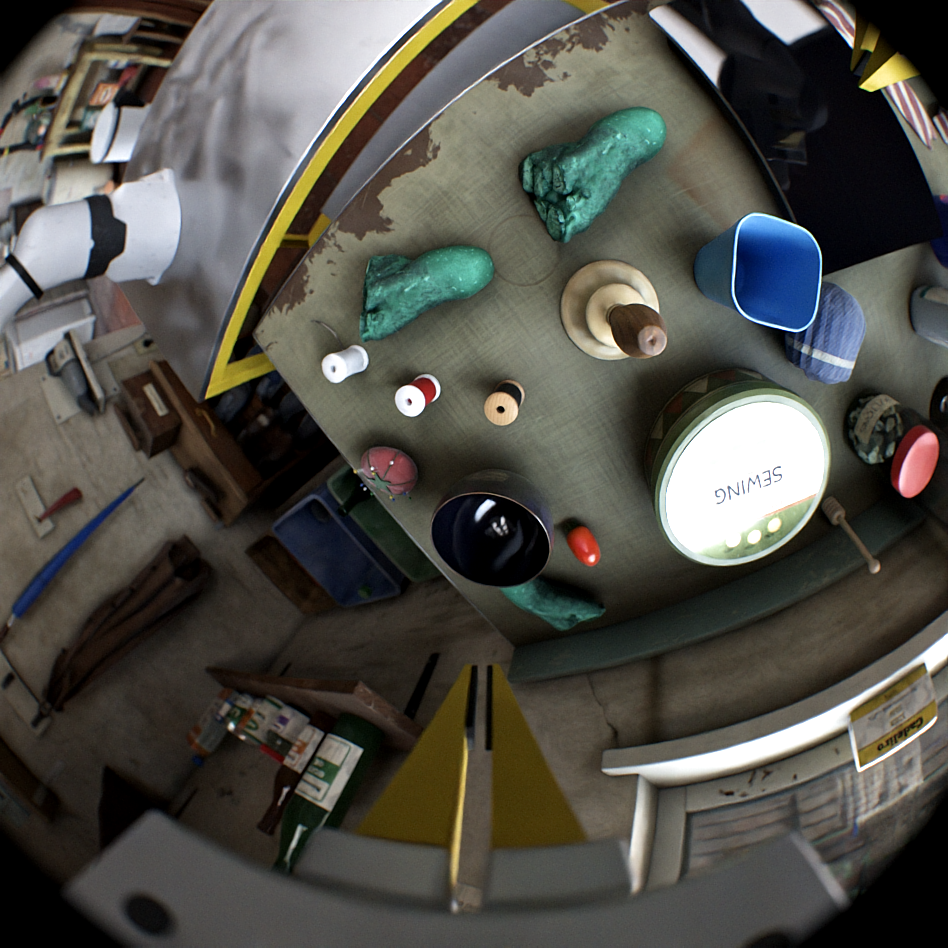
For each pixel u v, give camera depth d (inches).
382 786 15.21
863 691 4.43
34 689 13.60
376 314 10.56
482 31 18.33
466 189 9.61
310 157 10.50
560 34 5.80
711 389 8.77
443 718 2.97
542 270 10.22
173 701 28.68
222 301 14.53
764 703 7.95
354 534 34.48
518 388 11.97
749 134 5.06
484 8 22.50
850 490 9.05
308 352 14.35
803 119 3.52
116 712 21.69
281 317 13.95
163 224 12.18
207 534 44.18
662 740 9.82
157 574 31.06
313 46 7.38
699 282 8.18
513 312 11.15
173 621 34.38
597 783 9.83
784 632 9.52
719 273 6.31
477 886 7.39
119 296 68.44
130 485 36.83
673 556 13.33
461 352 12.36
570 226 8.05
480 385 12.72
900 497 7.33
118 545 32.34
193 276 14.39
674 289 9.11
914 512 6.28
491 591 17.57
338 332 13.47
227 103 9.22
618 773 9.43
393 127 26.07
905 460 4.93
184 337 16.57
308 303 13.25
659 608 14.83
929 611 3.86
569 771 11.09
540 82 7.06
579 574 15.31
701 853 23.11
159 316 16.60
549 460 13.22
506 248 10.22
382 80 8.84
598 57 5.98
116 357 39.94
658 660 13.30
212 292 14.47
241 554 47.28
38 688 14.19
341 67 7.90
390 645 29.67
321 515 44.35
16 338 48.19
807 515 8.10
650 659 13.66
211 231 12.84
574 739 12.47
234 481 41.11
